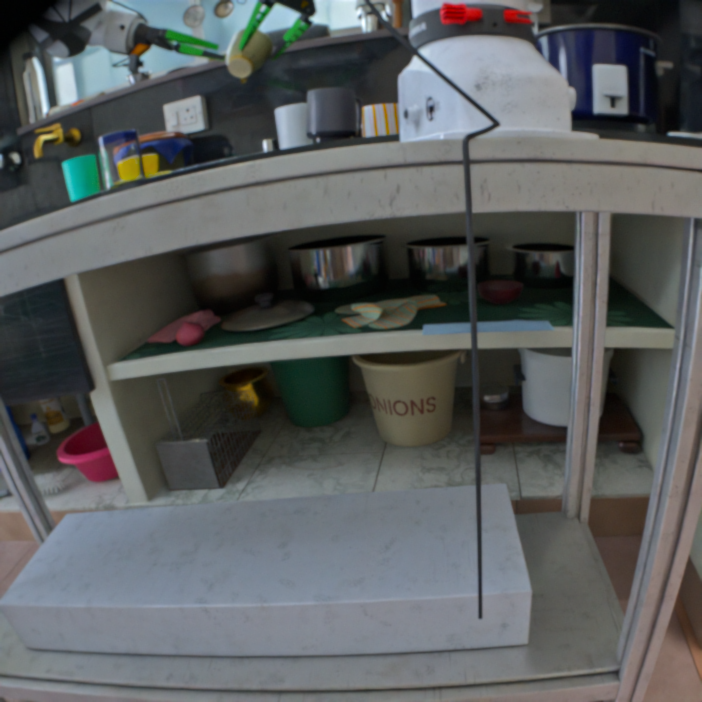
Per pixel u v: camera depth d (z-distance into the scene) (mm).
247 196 333
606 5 937
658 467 503
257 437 1368
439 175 331
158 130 1143
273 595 661
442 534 746
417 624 670
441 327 925
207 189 325
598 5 939
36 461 1387
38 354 908
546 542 876
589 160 324
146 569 715
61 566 727
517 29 363
